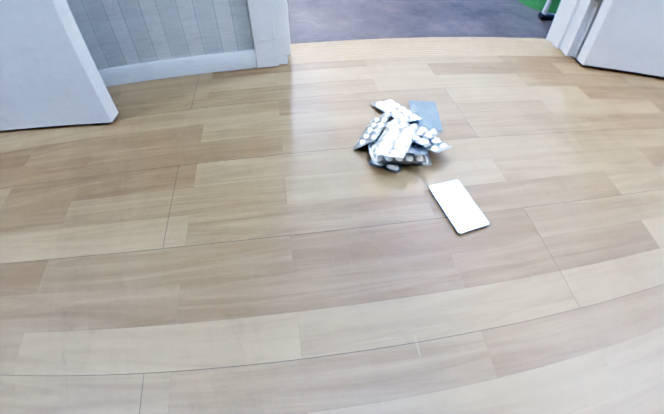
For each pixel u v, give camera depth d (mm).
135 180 633
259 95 806
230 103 788
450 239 534
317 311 463
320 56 920
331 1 1222
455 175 624
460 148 673
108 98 725
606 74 898
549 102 785
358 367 414
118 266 512
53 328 444
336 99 788
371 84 829
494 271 494
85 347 429
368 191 602
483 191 598
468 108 763
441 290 478
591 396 369
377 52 932
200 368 415
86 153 690
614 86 853
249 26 812
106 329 446
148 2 729
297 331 446
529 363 405
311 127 722
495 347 422
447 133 704
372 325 449
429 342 431
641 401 355
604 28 805
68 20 572
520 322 442
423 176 624
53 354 420
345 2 1213
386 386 398
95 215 579
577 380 385
